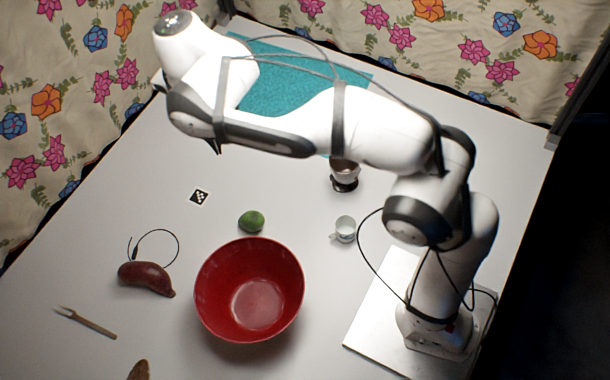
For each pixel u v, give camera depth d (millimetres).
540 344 2250
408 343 1379
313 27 1902
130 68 1682
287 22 1962
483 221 858
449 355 1362
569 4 1363
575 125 2802
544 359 2220
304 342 1414
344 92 800
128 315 1461
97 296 1490
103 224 1601
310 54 1921
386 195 1627
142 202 1635
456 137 854
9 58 1285
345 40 1872
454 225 850
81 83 1512
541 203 2580
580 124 2805
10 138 1380
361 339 1396
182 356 1403
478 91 1762
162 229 1584
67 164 1600
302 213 1604
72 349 1419
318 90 1832
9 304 1485
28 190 1525
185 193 1647
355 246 1546
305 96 1821
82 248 1564
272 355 1399
